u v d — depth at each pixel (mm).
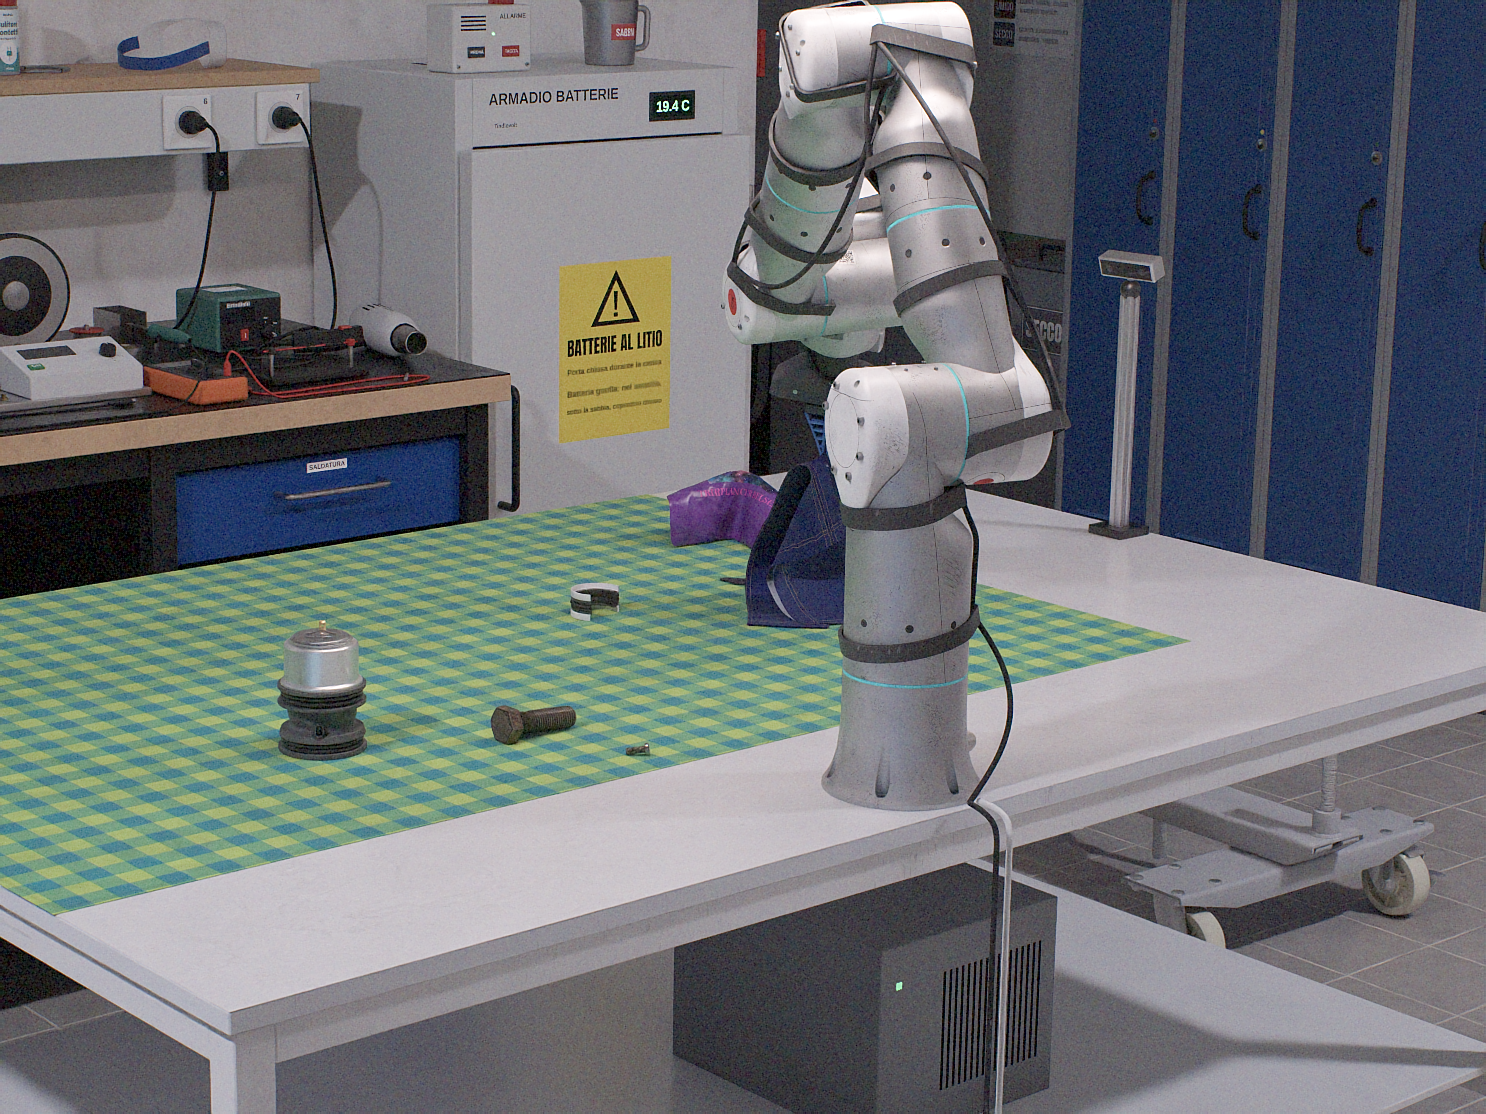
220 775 2961
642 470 5135
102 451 4129
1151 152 6497
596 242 4976
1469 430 5961
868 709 2901
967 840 2928
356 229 5055
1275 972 4003
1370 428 6148
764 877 2737
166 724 3127
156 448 4218
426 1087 3583
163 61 4696
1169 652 3486
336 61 5120
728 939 3576
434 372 4558
